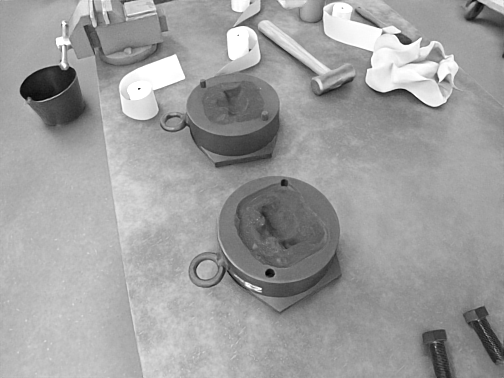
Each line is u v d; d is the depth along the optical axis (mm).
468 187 632
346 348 477
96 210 1663
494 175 648
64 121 1988
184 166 672
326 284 520
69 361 1265
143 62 872
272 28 902
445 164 665
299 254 490
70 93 1892
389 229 585
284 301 502
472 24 2633
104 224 1617
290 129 726
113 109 771
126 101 708
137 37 850
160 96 794
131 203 623
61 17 2787
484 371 453
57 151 1892
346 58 869
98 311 1380
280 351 476
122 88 750
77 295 1418
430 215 599
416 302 511
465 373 451
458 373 451
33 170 1816
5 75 2330
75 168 1818
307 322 499
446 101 741
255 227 514
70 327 1340
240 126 634
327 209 527
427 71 759
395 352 471
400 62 790
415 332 486
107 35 819
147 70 781
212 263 554
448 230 581
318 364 465
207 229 590
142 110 727
